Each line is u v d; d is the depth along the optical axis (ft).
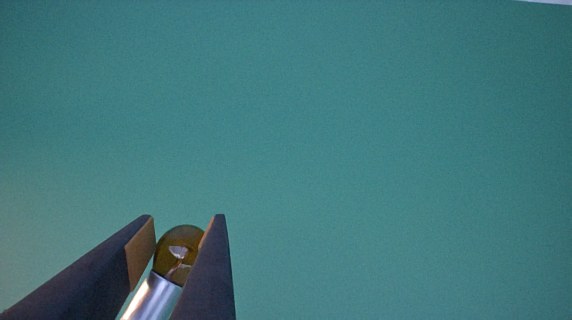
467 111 1.094
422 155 1.036
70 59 1.292
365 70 1.189
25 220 1.018
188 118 1.144
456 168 1.012
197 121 1.137
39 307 0.351
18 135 1.154
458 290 0.868
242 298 0.889
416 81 1.157
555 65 1.152
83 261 0.433
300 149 1.069
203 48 1.277
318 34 1.275
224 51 1.265
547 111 1.078
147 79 1.228
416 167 1.020
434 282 0.879
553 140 1.033
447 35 1.237
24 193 1.057
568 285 0.858
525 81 1.131
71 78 1.250
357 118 1.106
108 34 1.338
